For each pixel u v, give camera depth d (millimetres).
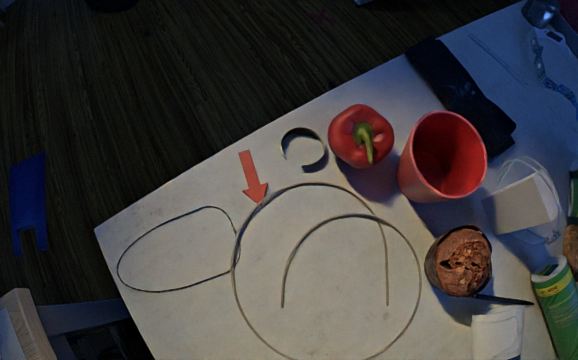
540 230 376
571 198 357
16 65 1464
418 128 340
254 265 377
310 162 416
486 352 296
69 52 1453
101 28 1495
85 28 1507
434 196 314
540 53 452
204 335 349
